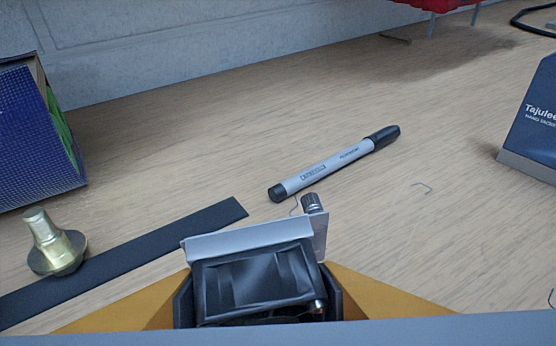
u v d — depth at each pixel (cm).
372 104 37.4
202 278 10.5
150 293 9.7
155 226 24.3
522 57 46.2
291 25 50.2
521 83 39.8
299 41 52.4
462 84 40.4
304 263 10.6
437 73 43.2
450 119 34.1
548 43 50.0
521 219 23.1
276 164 29.5
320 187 26.8
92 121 37.4
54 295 20.0
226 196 26.5
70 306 19.5
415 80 41.9
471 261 20.6
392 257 21.2
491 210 23.9
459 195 25.3
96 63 39.7
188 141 33.1
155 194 27.1
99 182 28.7
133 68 42.1
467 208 24.2
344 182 27.2
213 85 43.5
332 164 27.3
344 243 22.3
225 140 33.0
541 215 23.3
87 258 22.3
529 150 25.9
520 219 23.1
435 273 20.1
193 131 34.6
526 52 47.6
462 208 24.2
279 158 30.2
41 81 27.8
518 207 24.0
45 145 23.4
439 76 42.5
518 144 26.3
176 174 29.0
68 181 26.0
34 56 30.2
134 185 28.1
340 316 9.7
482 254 21.0
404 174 27.6
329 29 54.0
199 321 9.7
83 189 28.0
